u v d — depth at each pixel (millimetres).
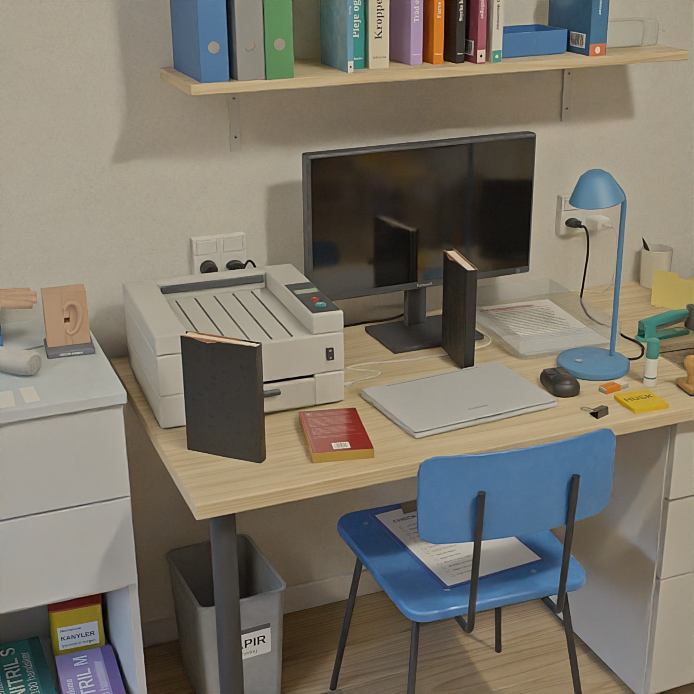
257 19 2145
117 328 2496
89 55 2284
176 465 2041
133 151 2380
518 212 2609
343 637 2554
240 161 2473
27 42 2233
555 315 2708
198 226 2487
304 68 2316
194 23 2135
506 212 2596
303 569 2891
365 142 2567
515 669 2691
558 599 2149
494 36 2345
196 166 2441
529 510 2037
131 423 2583
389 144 2458
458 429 2166
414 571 2253
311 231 2426
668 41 2773
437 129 2622
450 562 2273
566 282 2898
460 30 2338
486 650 2759
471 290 2353
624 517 2508
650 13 2729
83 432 2072
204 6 2107
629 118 2805
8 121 2268
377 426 2181
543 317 2697
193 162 2436
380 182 2449
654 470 2379
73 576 2161
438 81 2584
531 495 2027
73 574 2160
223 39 2140
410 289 2569
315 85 2226
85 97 2308
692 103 2859
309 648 2772
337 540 2901
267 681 2546
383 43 2294
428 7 2332
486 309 2750
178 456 2073
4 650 2521
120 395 2062
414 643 2191
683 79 2826
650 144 2854
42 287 2404
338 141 2542
